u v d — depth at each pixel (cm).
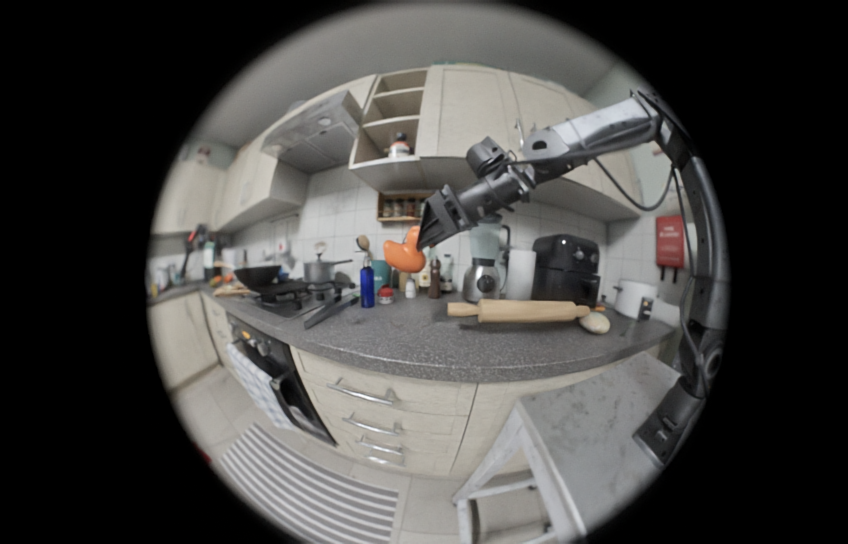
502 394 28.8
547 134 12.9
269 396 28.4
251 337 31.6
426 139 44.5
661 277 30.3
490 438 33.2
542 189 58.4
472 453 34.7
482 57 36.5
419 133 45.7
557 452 8.1
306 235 86.3
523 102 36.3
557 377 27.4
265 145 32.5
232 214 55.7
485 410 30.0
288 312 37.2
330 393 33.3
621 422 7.2
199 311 39.3
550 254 52.8
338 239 85.2
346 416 34.9
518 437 15.5
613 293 67.2
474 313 33.8
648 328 27.7
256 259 94.2
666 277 27.6
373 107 46.4
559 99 32.4
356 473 41.4
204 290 36.1
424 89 40.0
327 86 48.4
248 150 44.9
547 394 17.0
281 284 53.3
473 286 62.7
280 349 29.8
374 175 58.6
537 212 74.5
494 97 37.8
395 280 87.0
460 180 64.5
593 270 45.8
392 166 52.3
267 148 34.5
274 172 49.6
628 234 52.3
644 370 12.9
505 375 25.1
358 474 41.1
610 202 44.6
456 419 31.1
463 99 39.5
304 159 57.7
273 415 31.1
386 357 26.5
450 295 75.5
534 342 32.6
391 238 83.1
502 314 32.1
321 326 34.2
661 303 30.3
